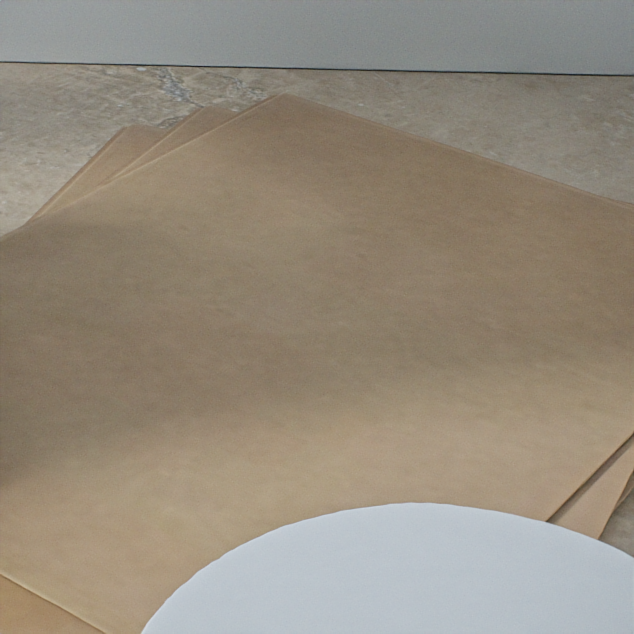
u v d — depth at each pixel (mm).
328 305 589
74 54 802
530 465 509
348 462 507
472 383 548
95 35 797
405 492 495
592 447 519
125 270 605
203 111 735
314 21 798
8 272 601
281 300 591
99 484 493
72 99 769
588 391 546
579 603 307
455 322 582
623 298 600
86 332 566
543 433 524
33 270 603
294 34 801
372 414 530
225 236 630
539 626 301
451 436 521
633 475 520
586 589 311
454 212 655
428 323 581
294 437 518
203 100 774
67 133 737
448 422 528
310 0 792
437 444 517
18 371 544
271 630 298
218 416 527
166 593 452
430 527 325
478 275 612
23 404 527
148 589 453
